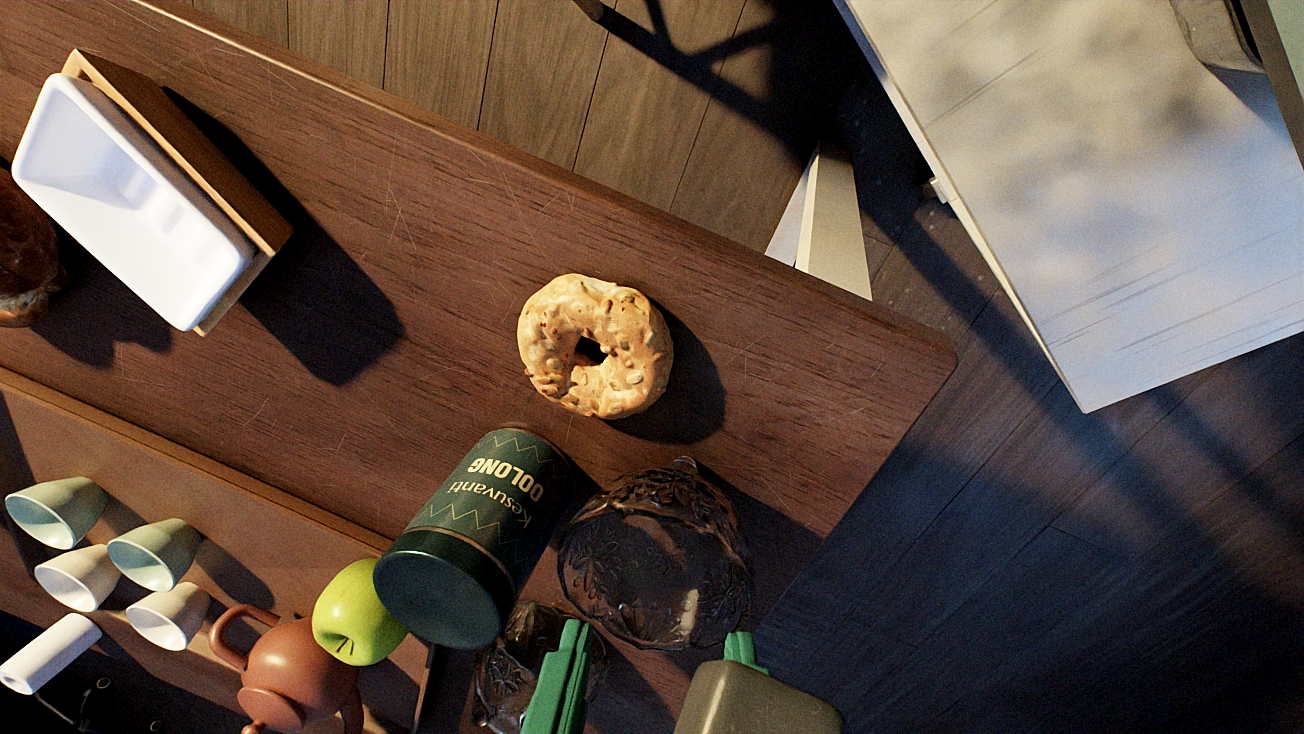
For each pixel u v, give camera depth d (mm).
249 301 401
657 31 921
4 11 335
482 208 327
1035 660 1386
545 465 383
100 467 538
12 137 378
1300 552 1102
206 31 314
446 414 410
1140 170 314
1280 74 237
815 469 362
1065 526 1189
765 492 379
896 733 1638
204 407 468
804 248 513
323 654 541
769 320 321
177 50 322
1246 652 1239
